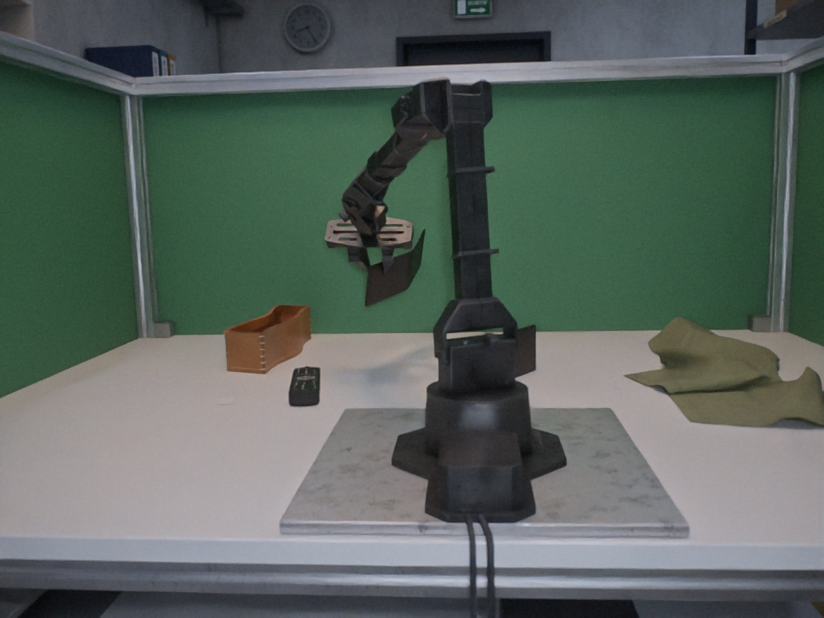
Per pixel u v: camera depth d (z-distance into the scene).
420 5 4.693
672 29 4.594
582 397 1.188
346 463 0.880
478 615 1.549
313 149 1.741
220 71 4.854
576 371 1.362
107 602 2.061
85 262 1.556
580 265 1.737
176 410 1.167
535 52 4.875
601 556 0.693
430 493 0.762
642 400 1.162
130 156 1.737
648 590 0.705
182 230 1.793
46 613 2.010
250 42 4.811
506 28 4.672
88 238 1.570
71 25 3.047
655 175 1.694
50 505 0.806
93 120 1.595
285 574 0.739
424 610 1.573
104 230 1.640
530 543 0.697
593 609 1.314
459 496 0.716
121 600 1.637
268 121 1.739
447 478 0.715
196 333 1.829
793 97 1.611
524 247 1.740
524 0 4.638
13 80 1.312
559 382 1.286
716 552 0.684
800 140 1.612
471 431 0.817
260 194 1.766
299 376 1.281
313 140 1.738
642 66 1.632
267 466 0.912
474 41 4.706
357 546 0.709
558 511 0.732
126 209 1.747
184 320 1.826
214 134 1.753
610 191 1.707
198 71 4.467
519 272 1.749
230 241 1.789
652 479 0.808
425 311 1.780
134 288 1.783
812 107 1.553
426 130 0.941
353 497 0.779
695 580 0.709
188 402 1.213
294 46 4.748
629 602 1.333
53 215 1.437
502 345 0.881
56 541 0.732
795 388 1.083
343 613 1.569
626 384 1.261
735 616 1.519
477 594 0.718
